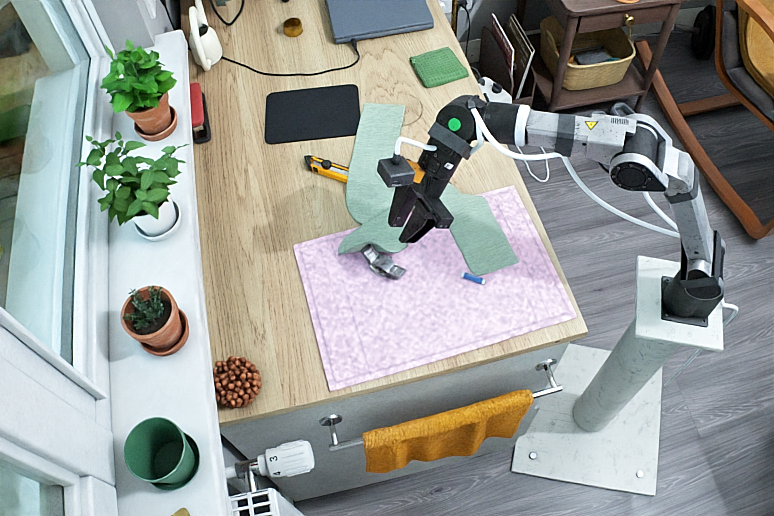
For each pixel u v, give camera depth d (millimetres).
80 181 958
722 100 2210
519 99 2145
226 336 1019
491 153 1197
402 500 1576
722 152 2133
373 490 1593
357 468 1418
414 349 990
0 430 516
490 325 1005
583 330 997
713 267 929
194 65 1373
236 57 1378
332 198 1156
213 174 1200
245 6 1479
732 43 1835
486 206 1119
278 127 1252
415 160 1195
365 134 1230
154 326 820
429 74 1307
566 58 1907
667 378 1710
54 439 607
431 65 1324
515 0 2211
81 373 785
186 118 1107
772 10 1727
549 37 2232
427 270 1064
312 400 957
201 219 1145
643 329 1054
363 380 966
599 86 2140
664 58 2398
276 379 977
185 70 1190
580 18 1785
